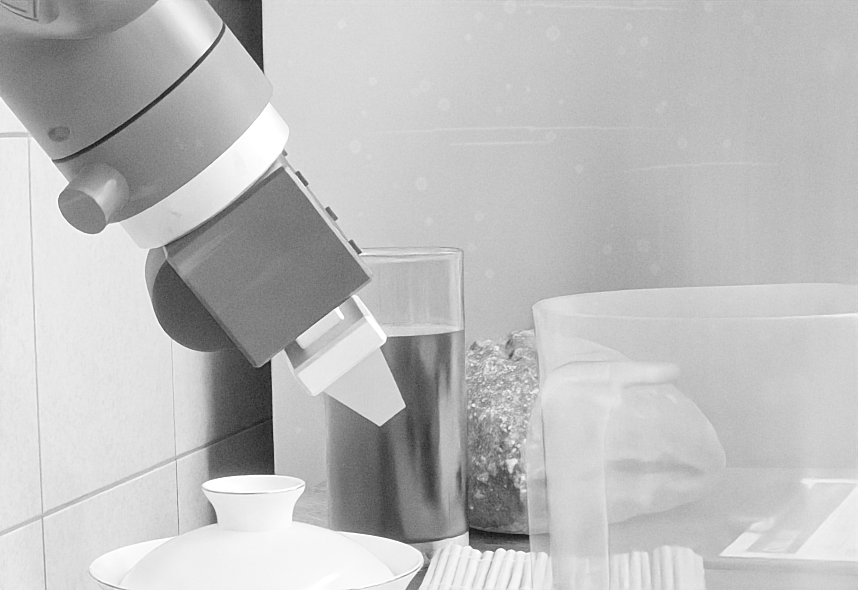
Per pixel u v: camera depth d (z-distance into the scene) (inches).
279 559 22.69
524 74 47.42
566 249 47.48
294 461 49.50
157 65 25.61
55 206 42.32
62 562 42.51
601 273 47.32
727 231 46.52
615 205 47.12
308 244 26.69
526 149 47.54
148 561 23.30
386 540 24.88
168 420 48.70
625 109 46.90
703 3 46.27
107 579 23.70
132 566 24.51
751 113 46.19
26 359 40.88
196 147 25.93
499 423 38.26
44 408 41.73
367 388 27.59
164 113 25.72
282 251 26.64
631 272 47.14
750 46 46.08
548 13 47.17
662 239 46.91
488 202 47.85
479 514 38.25
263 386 55.77
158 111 25.69
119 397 45.71
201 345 27.48
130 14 22.97
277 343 26.97
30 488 40.99
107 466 44.98
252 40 54.94
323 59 48.58
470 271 48.08
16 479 40.34
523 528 38.00
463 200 48.00
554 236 47.53
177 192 26.25
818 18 45.65
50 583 41.90
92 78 25.43
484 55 47.62
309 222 26.61
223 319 26.73
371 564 23.38
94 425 44.29
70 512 42.96
